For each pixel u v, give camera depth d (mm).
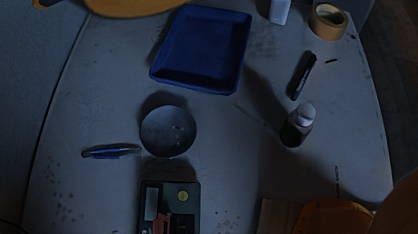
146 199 438
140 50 633
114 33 664
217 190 480
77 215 458
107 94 578
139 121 546
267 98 564
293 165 497
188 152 514
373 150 503
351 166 490
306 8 699
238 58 605
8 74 432
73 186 484
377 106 551
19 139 482
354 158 497
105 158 505
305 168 493
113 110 559
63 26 618
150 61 616
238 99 565
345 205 430
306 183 480
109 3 107
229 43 630
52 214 456
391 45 1641
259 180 486
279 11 617
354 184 473
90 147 522
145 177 493
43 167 501
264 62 608
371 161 492
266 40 639
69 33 655
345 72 595
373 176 477
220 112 552
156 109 526
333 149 508
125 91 580
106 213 461
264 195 473
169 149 505
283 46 631
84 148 521
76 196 475
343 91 570
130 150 518
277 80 585
